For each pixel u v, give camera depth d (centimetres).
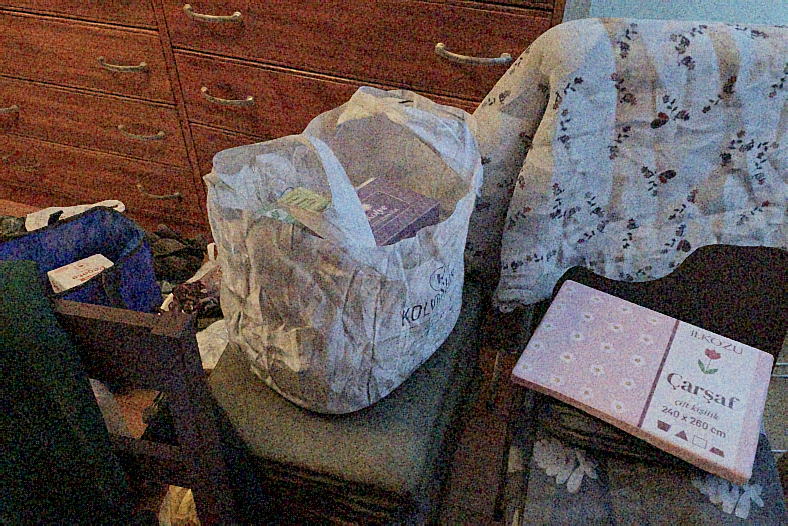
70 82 173.3
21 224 165.4
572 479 76.3
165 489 135.3
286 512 87.6
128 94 169.3
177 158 177.7
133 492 128.9
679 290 96.5
